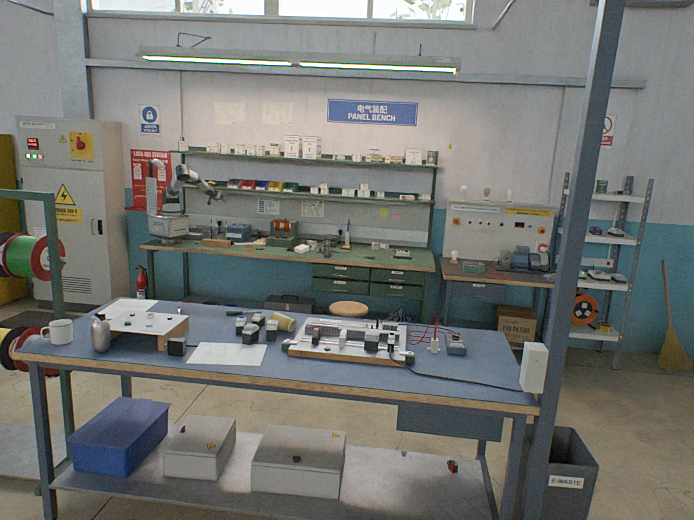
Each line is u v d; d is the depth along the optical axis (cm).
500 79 406.8
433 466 245.3
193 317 247.9
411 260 395.9
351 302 378.1
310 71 423.3
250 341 217.7
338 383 188.4
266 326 241.3
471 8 413.0
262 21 423.3
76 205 449.2
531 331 404.7
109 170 447.4
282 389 195.4
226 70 431.5
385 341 223.2
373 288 387.7
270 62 369.1
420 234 441.2
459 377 198.8
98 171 439.3
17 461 254.8
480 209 423.6
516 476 191.2
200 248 397.8
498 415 186.9
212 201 461.1
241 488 222.9
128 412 247.7
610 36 153.8
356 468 240.6
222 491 220.4
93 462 225.7
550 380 181.3
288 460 220.0
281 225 425.2
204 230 435.5
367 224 448.5
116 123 451.8
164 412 253.0
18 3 407.2
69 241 458.2
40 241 235.4
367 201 423.7
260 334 231.1
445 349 225.5
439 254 448.7
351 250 420.5
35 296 475.6
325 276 390.2
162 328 212.9
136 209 460.2
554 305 176.9
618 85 397.5
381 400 191.3
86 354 201.5
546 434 186.3
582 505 208.2
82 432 229.5
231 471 233.7
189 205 464.7
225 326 238.5
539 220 419.9
